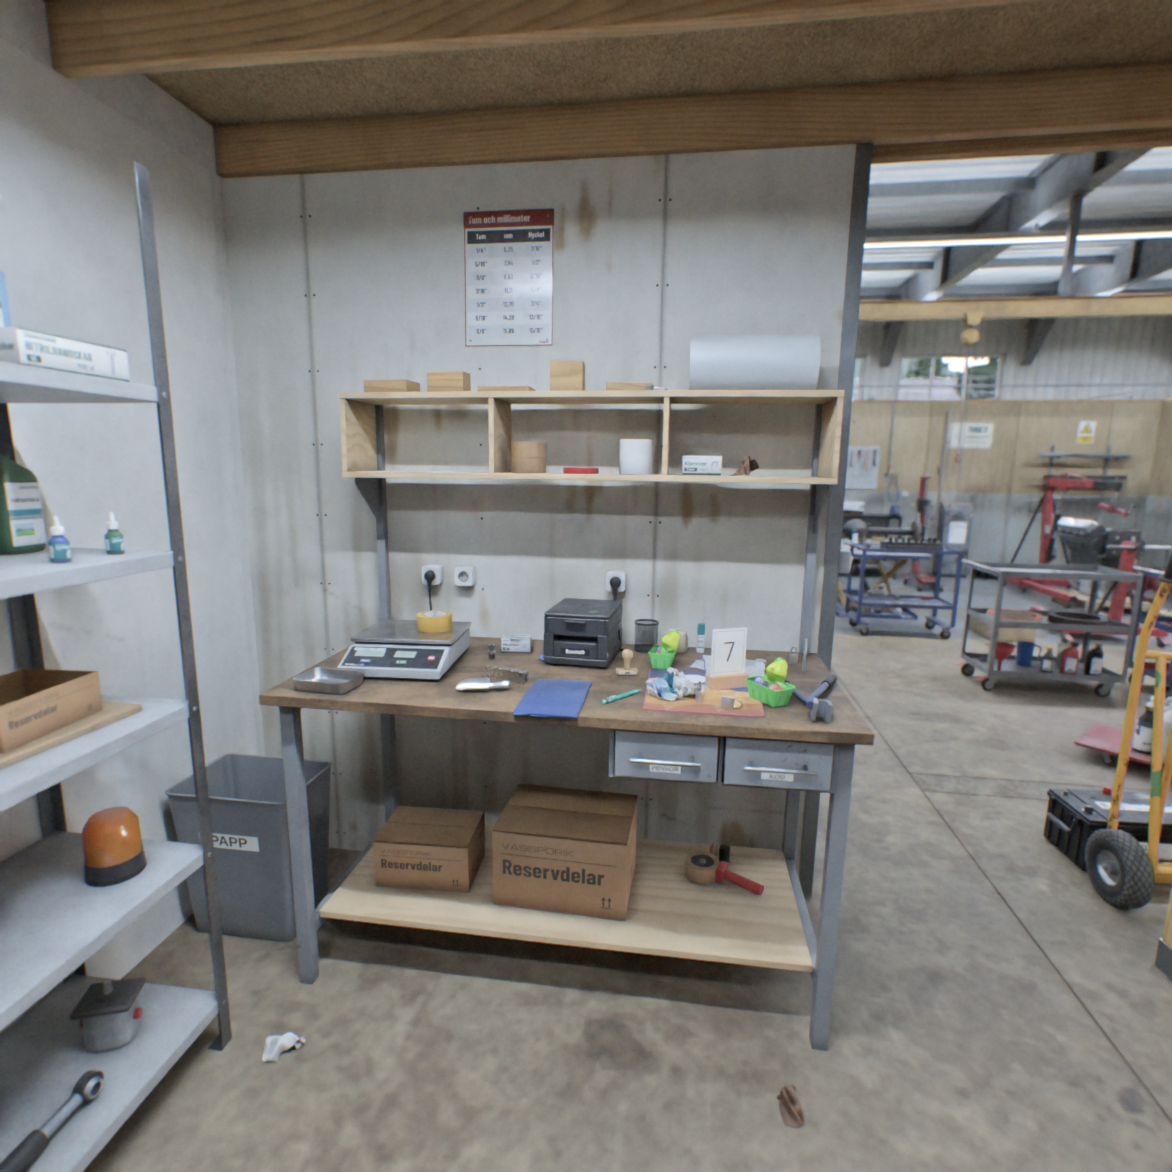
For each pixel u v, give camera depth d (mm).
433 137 2141
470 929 1936
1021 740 3874
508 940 2179
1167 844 2540
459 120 2121
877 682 4918
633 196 2109
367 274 2270
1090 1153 1526
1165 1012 1929
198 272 2195
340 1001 1919
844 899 2410
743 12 1443
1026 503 9846
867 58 1833
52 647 1733
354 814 2653
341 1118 1576
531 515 2337
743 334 2135
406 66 1888
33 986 1228
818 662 2154
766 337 1938
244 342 2373
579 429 2262
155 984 1788
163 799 2133
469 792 2562
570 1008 1906
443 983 1992
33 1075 1523
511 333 2235
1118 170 6618
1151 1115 1620
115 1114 1434
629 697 1803
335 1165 1471
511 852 2002
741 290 2113
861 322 13955
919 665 5365
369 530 2432
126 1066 1547
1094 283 11388
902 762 3561
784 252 2076
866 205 2019
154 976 2004
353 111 2129
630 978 2022
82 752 1316
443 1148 1510
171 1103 1609
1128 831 2546
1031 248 10697
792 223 2059
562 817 2069
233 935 2178
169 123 2053
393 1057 1739
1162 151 7523
